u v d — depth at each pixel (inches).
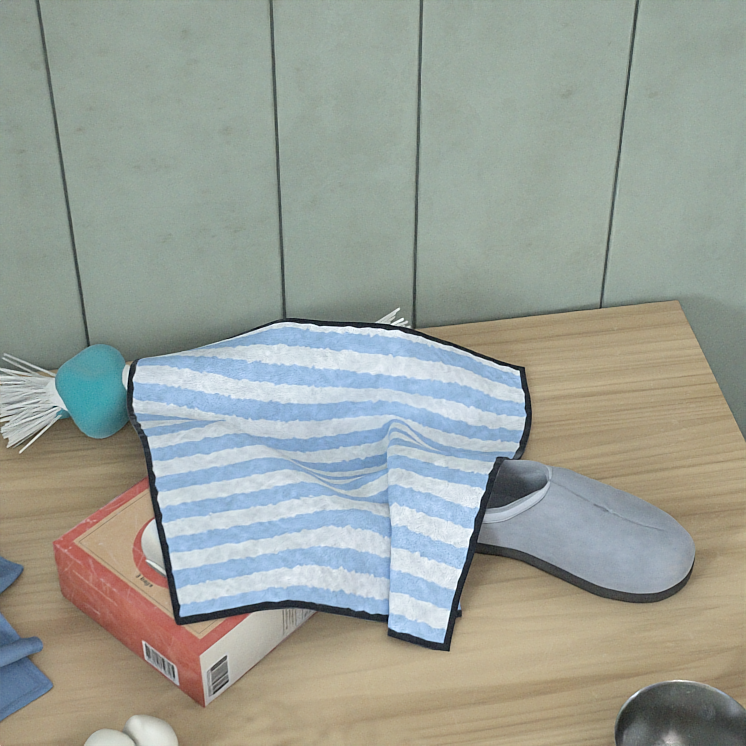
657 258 52.32
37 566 44.32
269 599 40.73
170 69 45.20
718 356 55.59
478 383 48.50
